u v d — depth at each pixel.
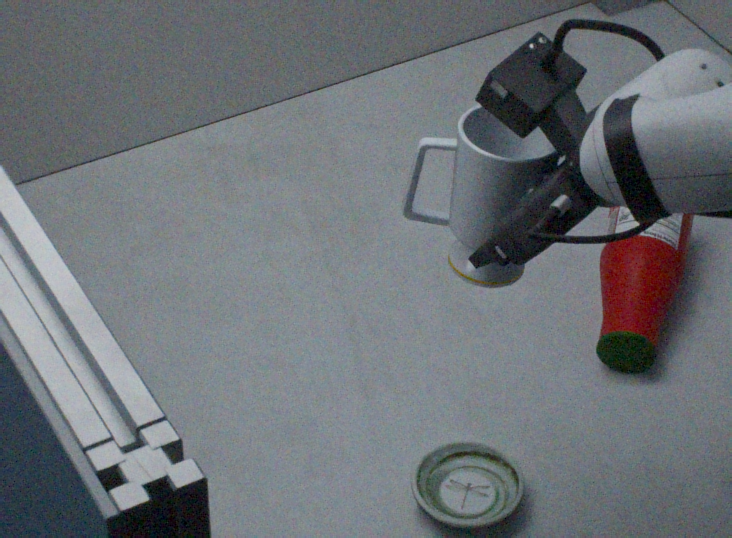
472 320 1.662
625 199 1.125
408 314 1.666
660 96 1.140
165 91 1.824
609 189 1.143
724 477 1.522
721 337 1.651
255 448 1.536
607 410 1.578
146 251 1.727
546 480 1.515
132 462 0.740
